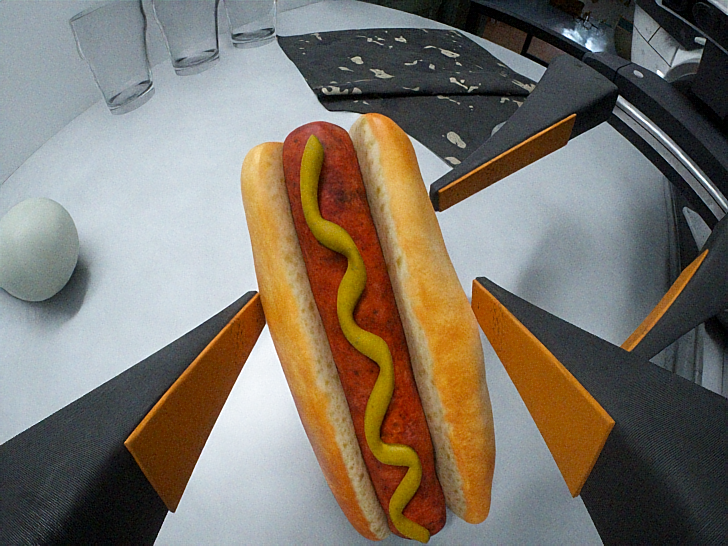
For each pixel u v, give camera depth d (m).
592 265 0.243
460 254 0.235
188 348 0.067
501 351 0.082
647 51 0.134
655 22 0.112
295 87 0.338
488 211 0.260
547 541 0.135
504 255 0.239
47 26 0.184
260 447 0.159
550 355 0.056
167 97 0.325
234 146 0.278
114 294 0.194
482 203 0.264
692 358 0.170
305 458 0.159
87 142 0.281
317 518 0.142
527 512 0.146
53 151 0.274
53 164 0.262
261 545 0.130
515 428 0.174
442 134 0.306
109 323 0.183
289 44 0.405
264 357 0.186
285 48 0.396
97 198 0.238
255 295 0.106
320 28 0.454
